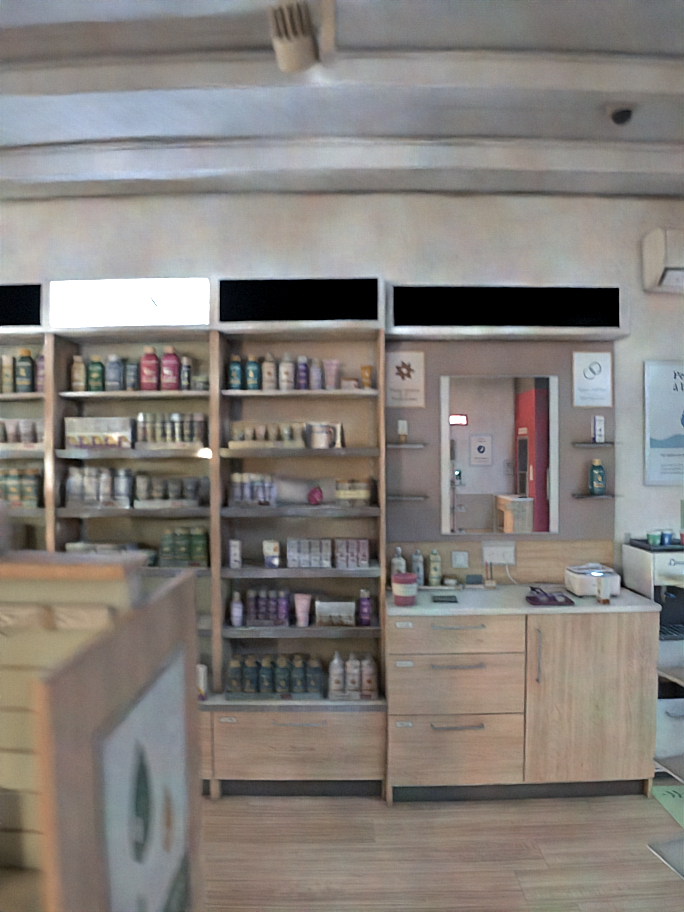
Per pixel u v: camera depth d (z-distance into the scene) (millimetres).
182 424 2807
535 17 1765
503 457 3014
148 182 2900
